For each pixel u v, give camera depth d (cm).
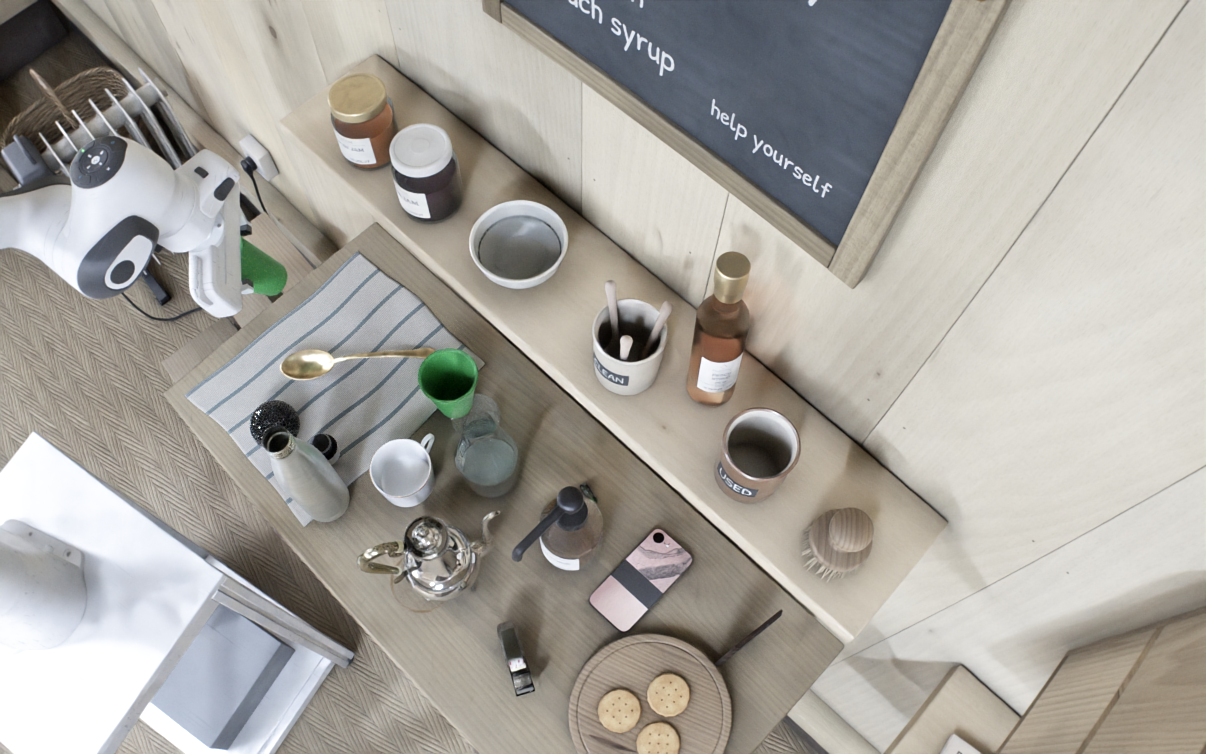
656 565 123.5
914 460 86.4
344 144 102.5
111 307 239.3
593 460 130.7
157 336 235.5
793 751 193.2
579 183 99.2
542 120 95.2
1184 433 56.5
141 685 117.7
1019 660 97.5
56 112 240.8
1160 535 65.1
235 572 209.0
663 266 98.0
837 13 54.0
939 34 48.7
